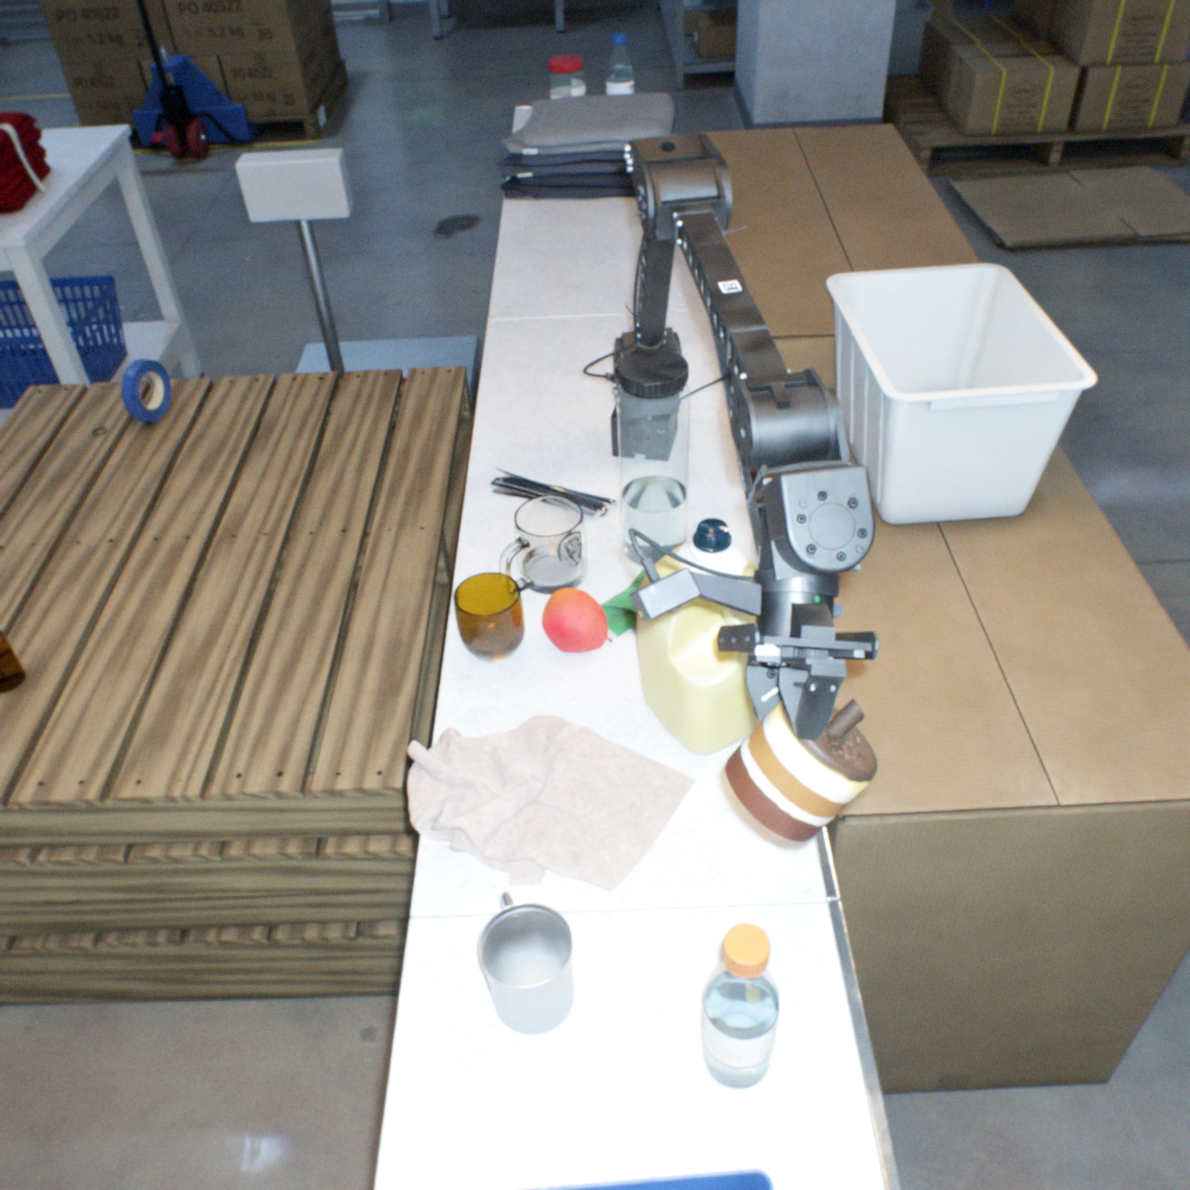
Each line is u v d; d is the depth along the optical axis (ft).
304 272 13.849
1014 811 4.105
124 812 5.088
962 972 4.871
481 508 4.860
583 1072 2.905
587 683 4.005
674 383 3.914
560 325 6.155
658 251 4.078
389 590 6.024
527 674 4.054
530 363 5.839
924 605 4.968
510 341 6.037
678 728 3.650
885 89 16.941
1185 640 8.148
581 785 3.631
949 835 4.174
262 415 7.615
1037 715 4.436
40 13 23.257
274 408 7.571
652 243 4.033
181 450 7.927
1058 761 4.249
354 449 7.127
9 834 5.190
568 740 3.773
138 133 17.453
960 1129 5.552
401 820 5.158
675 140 3.696
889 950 4.733
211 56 16.933
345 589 6.047
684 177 3.433
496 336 6.089
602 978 3.109
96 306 10.010
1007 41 15.756
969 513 5.392
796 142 8.820
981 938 4.683
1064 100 14.902
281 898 5.595
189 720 5.340
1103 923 4.626
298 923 5.755
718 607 3.460
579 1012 3.034
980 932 4.651
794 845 3.424
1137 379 10.995
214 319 12.952
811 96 16.170
